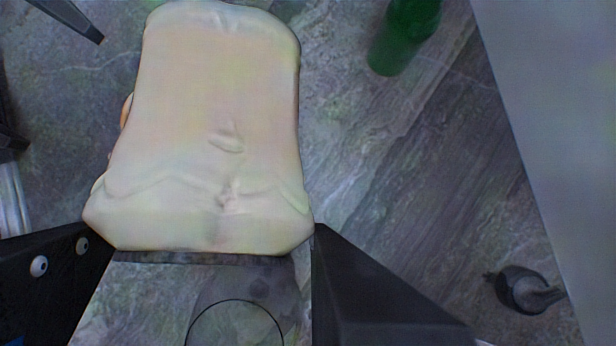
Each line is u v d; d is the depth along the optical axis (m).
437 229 0.431
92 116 0.432
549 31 0.351
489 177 0.438
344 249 0.112
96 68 0.438
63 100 0.433
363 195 0.432
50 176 0.424
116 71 0.438
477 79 0.449
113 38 0.442
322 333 0.091
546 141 0.394
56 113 0.431
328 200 0.431
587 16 0.309
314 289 0.123
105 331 0.410
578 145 0.353
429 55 0.450
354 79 0.445
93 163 0.427
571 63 0.336
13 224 0.399
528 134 0.418
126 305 0.414
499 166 0.440
